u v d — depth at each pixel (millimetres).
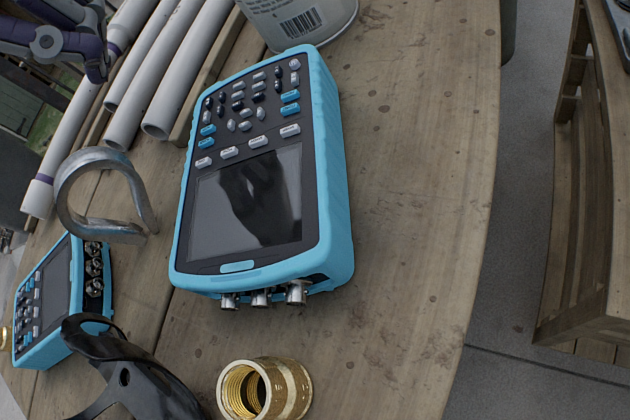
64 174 177
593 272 428
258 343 165
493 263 754
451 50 148
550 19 761
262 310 169
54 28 132
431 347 124
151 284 220
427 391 120
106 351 137
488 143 129
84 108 347
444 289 126
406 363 127
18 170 1709
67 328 149
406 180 146
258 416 118
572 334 431
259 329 167
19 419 1880
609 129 310
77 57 148
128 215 258
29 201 322
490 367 701
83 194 320
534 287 687
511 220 750
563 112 646
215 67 241
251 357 165
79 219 192
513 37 749
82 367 244
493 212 780
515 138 780
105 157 185
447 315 123
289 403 130
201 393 176
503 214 764
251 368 129
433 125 145
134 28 360
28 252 376
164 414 176
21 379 308
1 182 1634
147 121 235
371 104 166
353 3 182
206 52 253
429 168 141
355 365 138
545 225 699
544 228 699
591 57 468
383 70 167
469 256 124
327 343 147
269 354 161
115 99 301
